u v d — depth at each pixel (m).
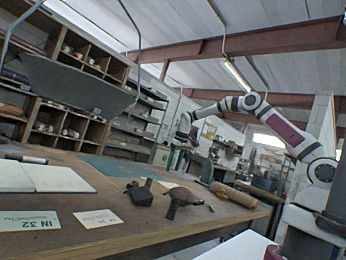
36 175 0.577
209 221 0.699
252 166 8.620
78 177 0.679
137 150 3.268
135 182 0.789
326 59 2.915
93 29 4.468
